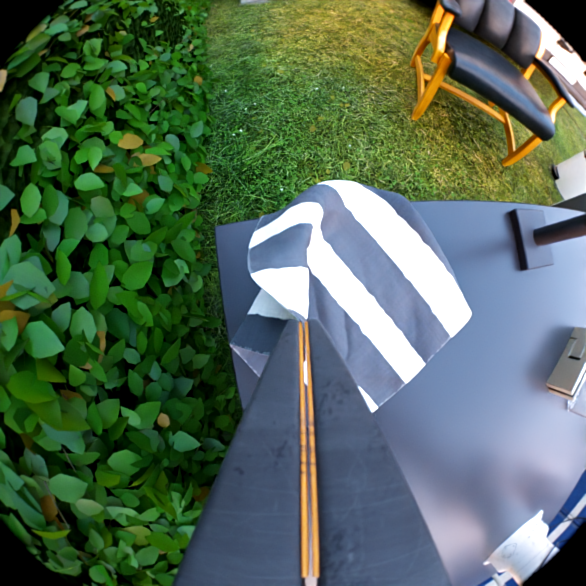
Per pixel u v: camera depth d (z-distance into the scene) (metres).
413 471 0.178
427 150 0.897
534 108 0.412
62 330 0.206
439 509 0.175
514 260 0.179
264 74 0.923
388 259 0.180
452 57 0.447
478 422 0.177
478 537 0.169
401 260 0.179
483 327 0.179
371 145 0.905
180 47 0.504
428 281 0.174
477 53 0.412
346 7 0.931
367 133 0.906
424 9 0.901
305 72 0.920
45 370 0.150
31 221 0.158
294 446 0.057
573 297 0.174
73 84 0.173
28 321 0.164
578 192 0.682
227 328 0.185
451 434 0.178
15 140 0.107
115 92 0.276
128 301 0.316
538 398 0.174
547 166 0.870
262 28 0.938
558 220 0.177
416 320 0.178
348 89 0.913
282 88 0.904
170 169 0.497
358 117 0.908
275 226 0.154
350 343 0.180
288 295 0.117
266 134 0.917
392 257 0.180
